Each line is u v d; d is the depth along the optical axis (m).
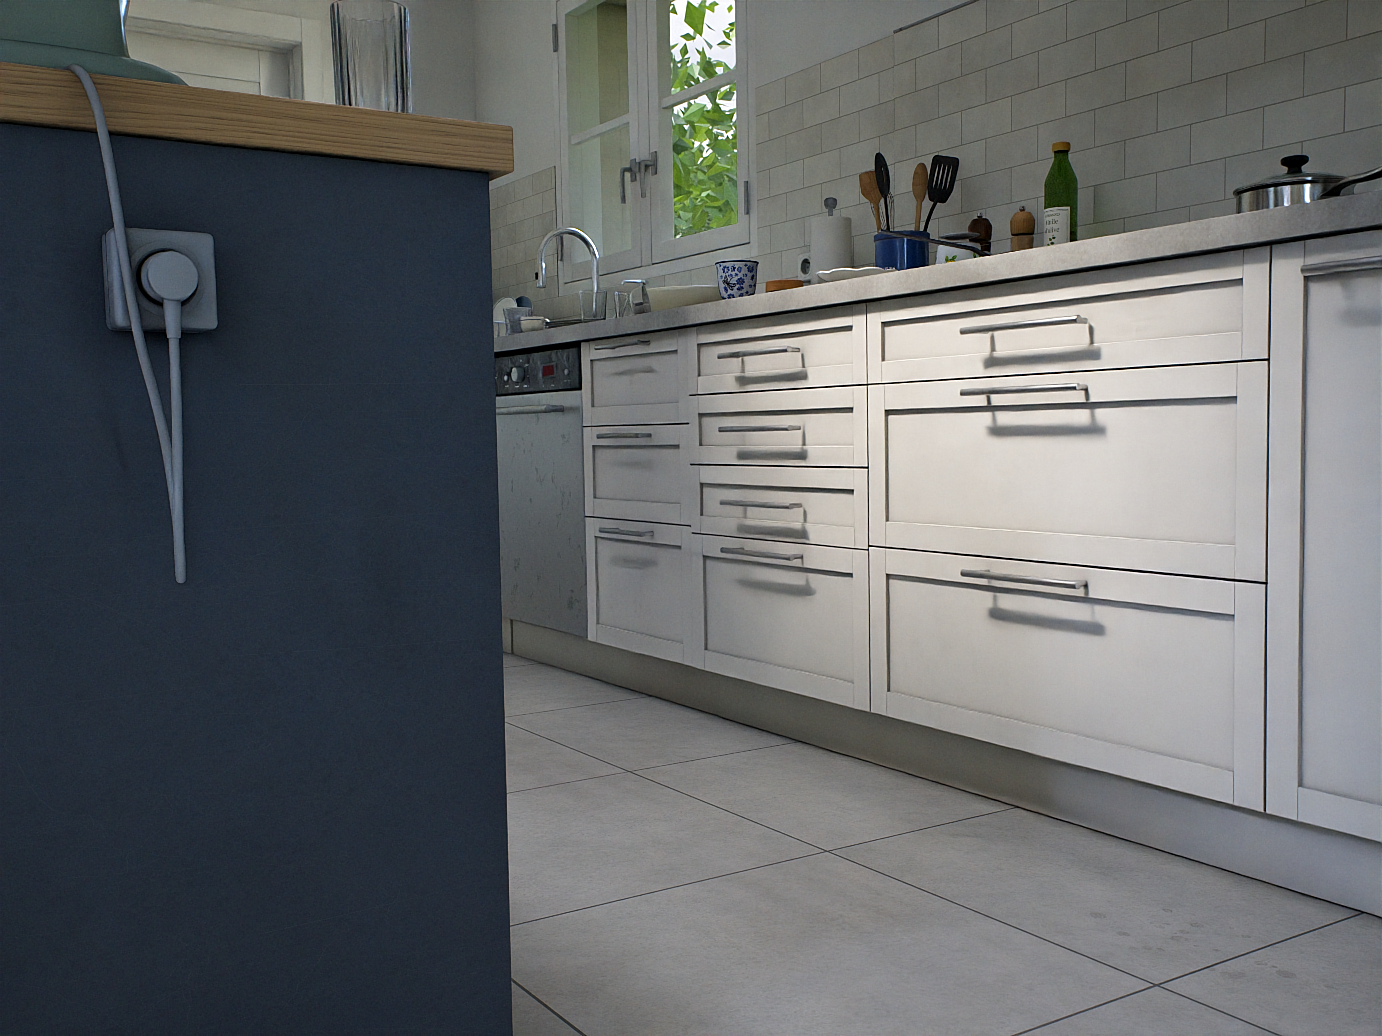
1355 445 1.677
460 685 1.187
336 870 1.134
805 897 1.854
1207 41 2.496
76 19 1.056
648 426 3.089
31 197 0.987
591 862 2.021
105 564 1.025
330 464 1.114
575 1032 1.452
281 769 1.105
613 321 3.158
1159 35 2.581
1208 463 1.853
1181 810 1.996
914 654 2.374
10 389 0.985
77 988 1.030
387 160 1.123
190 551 1.058
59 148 0.995
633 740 2.813
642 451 3.133
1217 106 2.484
